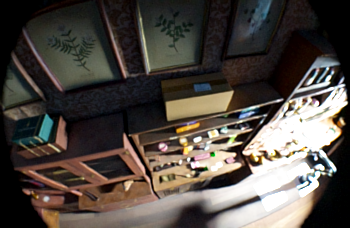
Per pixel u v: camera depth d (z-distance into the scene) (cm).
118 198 166.0
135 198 167.2
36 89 75.9
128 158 113.3
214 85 93.1
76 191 158.8
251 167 181.5
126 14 64.3
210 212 224.8
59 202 164.6
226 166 187.6
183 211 227.1
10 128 93.8
